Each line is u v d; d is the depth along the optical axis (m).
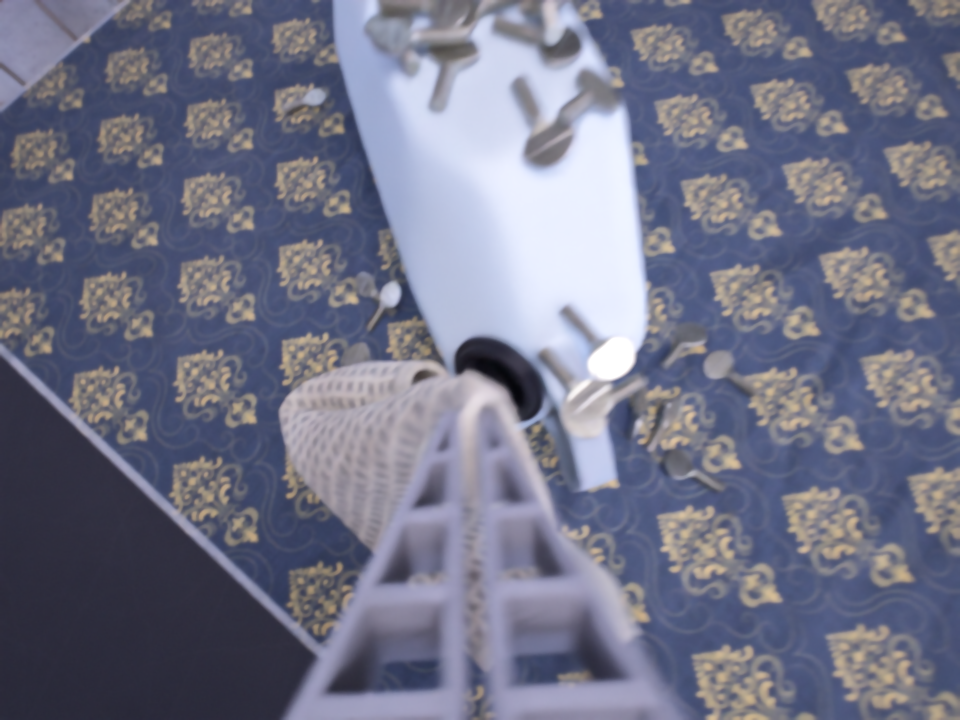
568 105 0.152
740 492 0.267
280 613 0.264
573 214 0.176
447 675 0.059
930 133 0.325
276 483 0.285
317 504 0.280
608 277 0.192
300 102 0.360
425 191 0.179
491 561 0.072
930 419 0.272
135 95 0.380
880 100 0.335
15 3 1.574
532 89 0.161
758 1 0.368
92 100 0.381
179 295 0.326
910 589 0.248
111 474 0.294
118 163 0.361
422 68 0.175
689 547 0.261
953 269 0.297
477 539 0.214
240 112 0.368
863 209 0.312
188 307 0.322
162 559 0.277
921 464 0.265
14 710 0.259
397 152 0.187
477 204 0.168
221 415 0.299
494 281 0.185
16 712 0.259
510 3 0.176
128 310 0.325
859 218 0.310
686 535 0.263
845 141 0.328
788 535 0.260
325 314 0.315
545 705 0.056
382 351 0.305
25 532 0.287
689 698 0.241
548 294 0.185
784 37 0.356
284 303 0.319
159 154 0.361
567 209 0.174
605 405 0.176
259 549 0.275
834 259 0.303
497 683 0.058
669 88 0.349
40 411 0.309
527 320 0.188
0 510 0.292
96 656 0.265
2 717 0.259
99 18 1.527
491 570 0.071
